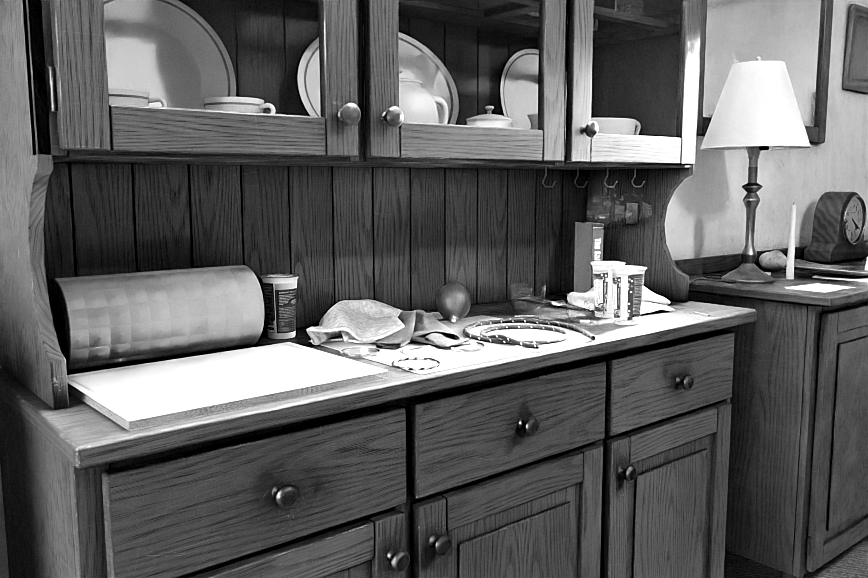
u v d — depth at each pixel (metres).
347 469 1.089
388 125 1.211
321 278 1.520
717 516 1.744
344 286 1.556
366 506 1.117
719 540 1.760
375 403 1.075
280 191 1.446
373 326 1.408
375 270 1.600
